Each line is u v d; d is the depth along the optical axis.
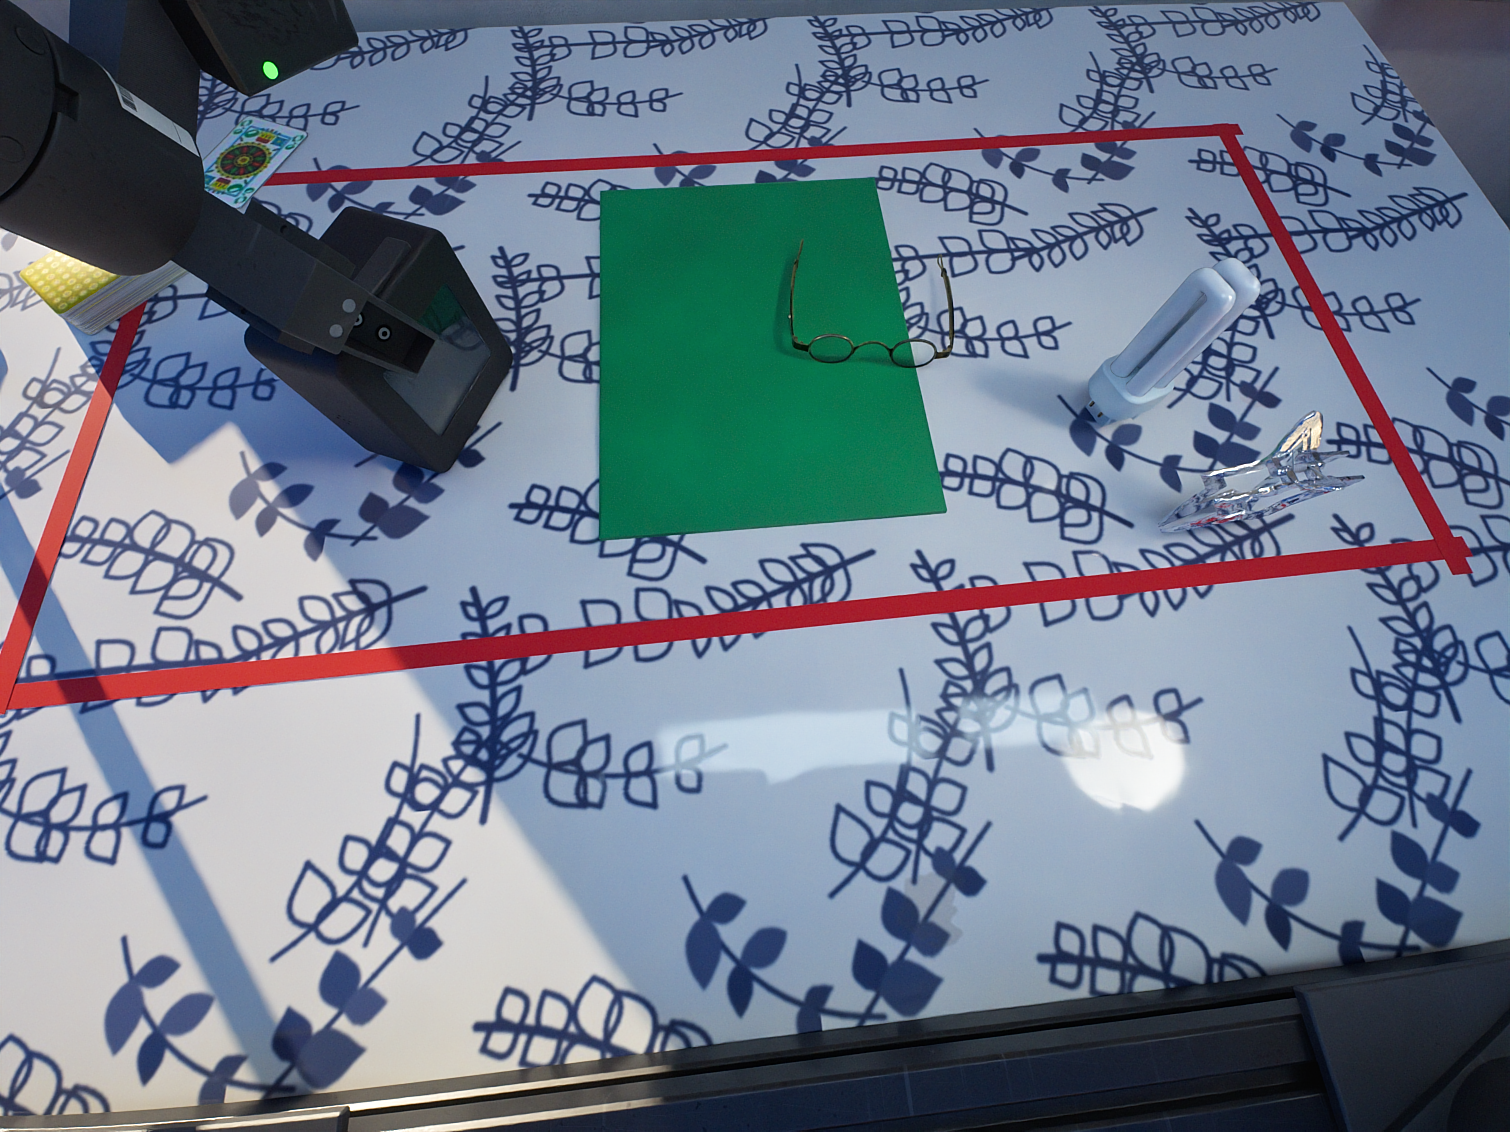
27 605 0.301
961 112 0.451
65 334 0.362
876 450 0.340
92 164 0.156
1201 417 0.356
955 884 0.265
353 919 0.255
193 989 0.245
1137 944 0.258
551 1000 0.246
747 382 0.355
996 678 0.298
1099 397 0.331
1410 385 0.368
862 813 0.274
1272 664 0.303
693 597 0.310
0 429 0.337
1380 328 0.383
